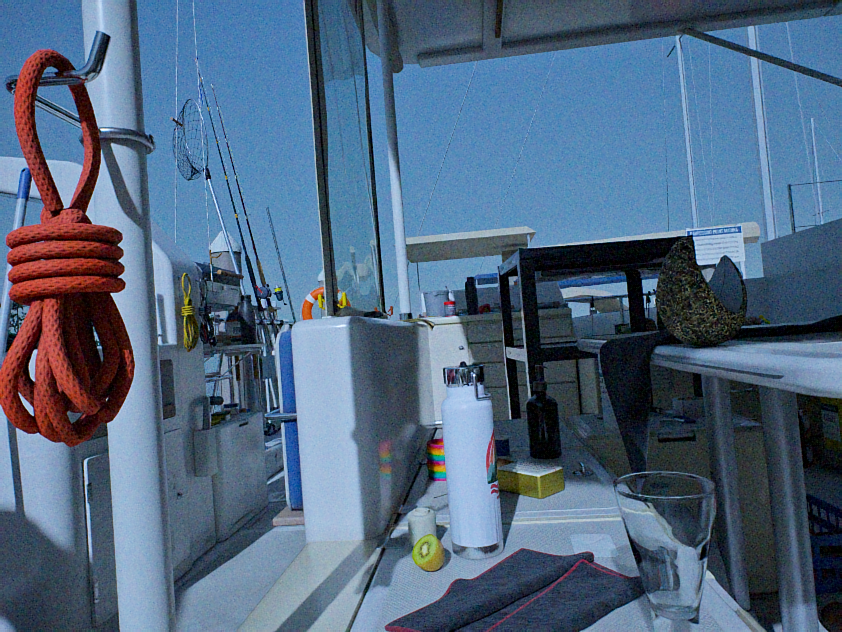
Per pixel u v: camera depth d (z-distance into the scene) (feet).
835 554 5.384
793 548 3.466
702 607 1.955
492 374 11.219
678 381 9.453
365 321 2.983
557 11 8.705
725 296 2.316
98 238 1.016
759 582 4.887
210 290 8.497
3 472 4.661
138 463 1.334
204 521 6.981
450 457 2.563
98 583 4.919
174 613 1.387
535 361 6.927
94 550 4.903
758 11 9.105
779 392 3.492
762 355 1.654
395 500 3.380
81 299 1.071
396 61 9.107
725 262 2.365
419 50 9.569
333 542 2.873
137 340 1.350
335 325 2.923
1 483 4.660
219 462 7.431
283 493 9.514
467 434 2.519
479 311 12.140
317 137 3.381
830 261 10.047
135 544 1.322
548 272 6.834
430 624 1.871
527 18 8.837
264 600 2.283
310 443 2.921
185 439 6.696
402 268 6.344
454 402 2.556
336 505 2.897
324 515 2.903
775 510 3.538
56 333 0.955
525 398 11.141
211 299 8.550
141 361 1.353
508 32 9.211
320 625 2.040
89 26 1.364
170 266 6.702
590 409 10.190
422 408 5.226
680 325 2.164
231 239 14.223
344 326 2.916
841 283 9.794
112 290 1.042
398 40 9.194
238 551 6.979
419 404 5.013
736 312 2.193
